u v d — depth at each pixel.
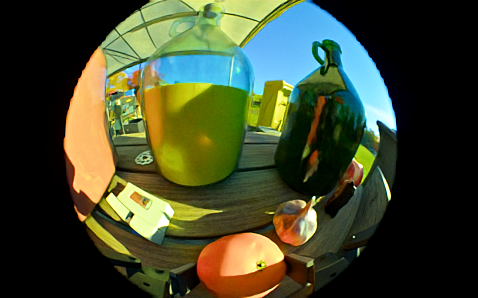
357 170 0.092
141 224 0.051
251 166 0.200
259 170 0.192
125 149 0.181
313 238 0.064
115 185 0.088
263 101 2.183
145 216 0.062
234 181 0.160
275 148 0.288
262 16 0.484
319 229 0.072
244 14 0.519
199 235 0.078
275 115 1.942
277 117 2.002
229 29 1.011
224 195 0.133
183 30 0.942
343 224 0.058
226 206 0.118
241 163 0.205
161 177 0.140
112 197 0.057
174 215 0.092
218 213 0.107
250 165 0.202
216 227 0.090
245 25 0.817
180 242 0.290
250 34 0.993
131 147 0.195
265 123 2.228
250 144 0.292
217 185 0.148
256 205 0.122
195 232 0.080
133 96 1.467
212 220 0.098
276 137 0.384
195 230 0.082
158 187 0.121
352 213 0.064
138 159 0.162
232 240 0.052
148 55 1.379
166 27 0.665
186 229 0.081
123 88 11.587
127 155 0.163
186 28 0.906
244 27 0.883
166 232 0.070
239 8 0.390
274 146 0.301
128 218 0.051
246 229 0.091
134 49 0.814
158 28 0.585
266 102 2.078
